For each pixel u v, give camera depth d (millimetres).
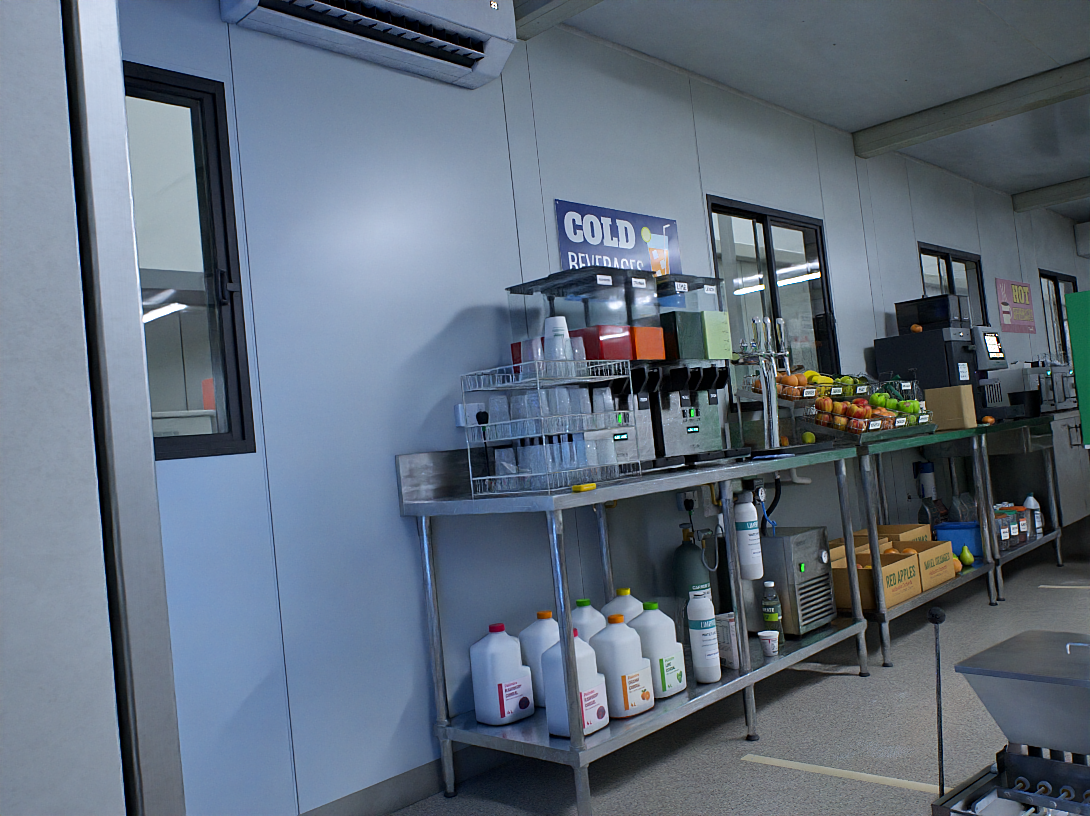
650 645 2896
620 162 3929
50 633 749
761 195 4755
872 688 3524
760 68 4447
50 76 795
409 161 3096
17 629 732
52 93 795
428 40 2967
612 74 3955
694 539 3938
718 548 3737
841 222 5390
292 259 2735
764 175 4800
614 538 3642
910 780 2610
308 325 2750
